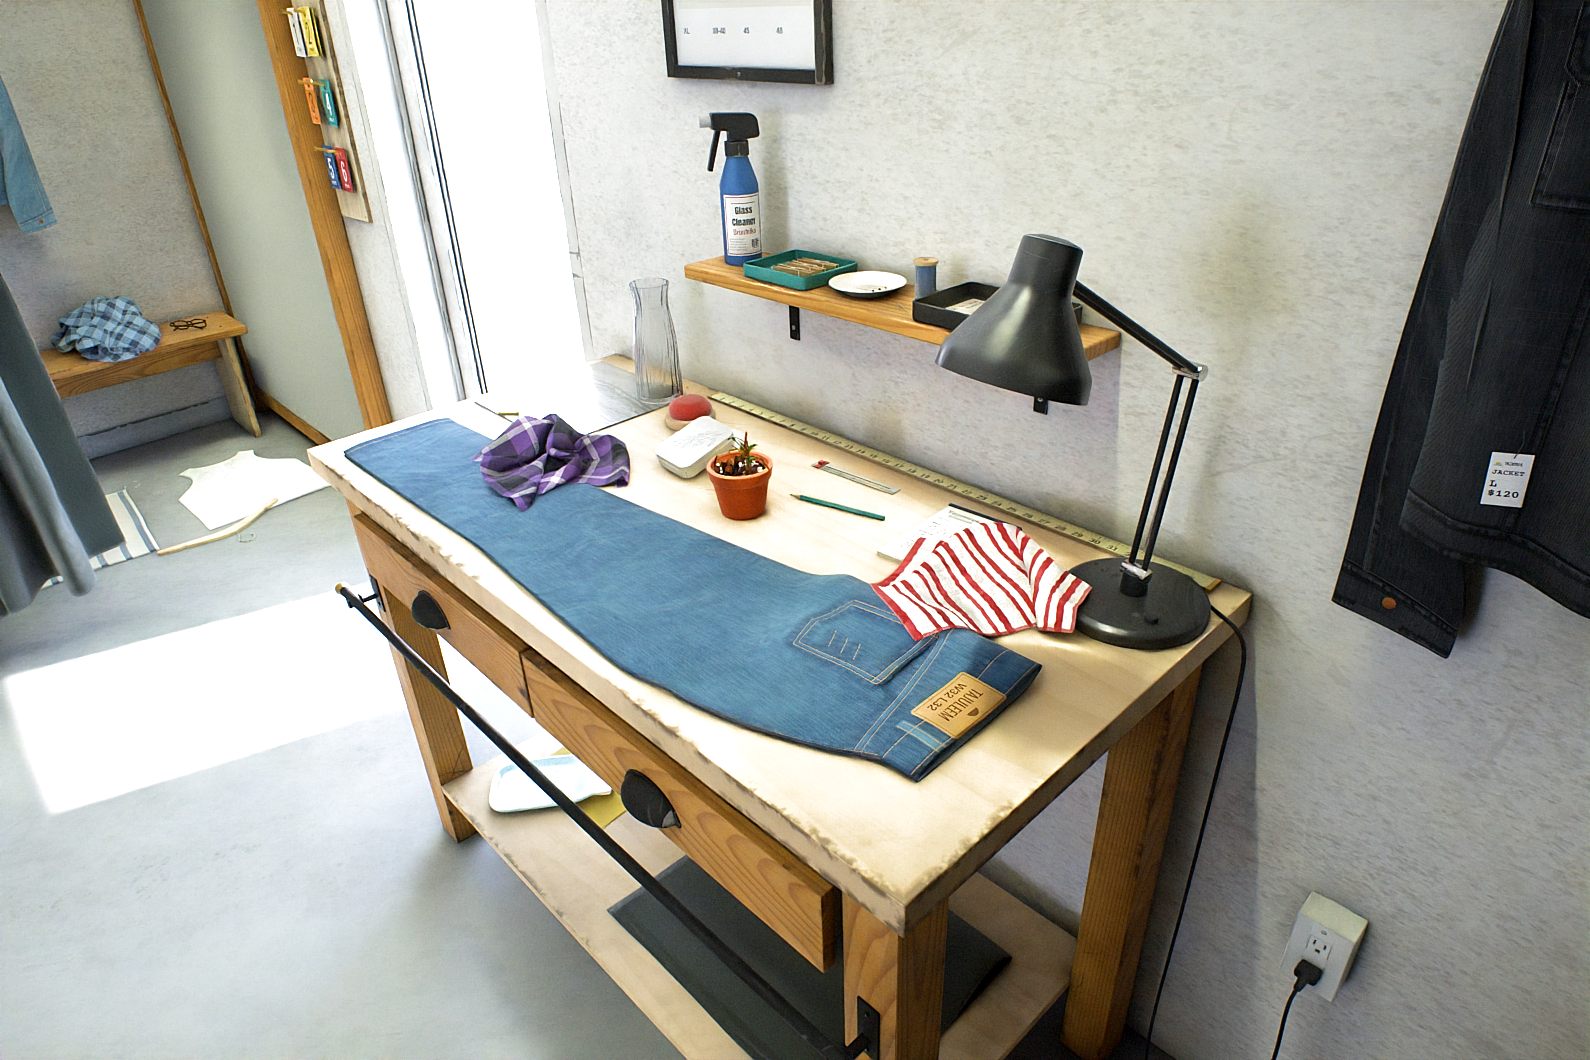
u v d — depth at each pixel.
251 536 3.162
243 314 3.814
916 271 1.240
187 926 1.808
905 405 1.439
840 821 0.849
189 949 1.762
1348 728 1.108
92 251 3.567
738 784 0.898
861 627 1.071
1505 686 0.965
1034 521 1.291
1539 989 1.046
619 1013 1.632
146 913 1.836
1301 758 1.167
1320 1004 1.276
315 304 3.100
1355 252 0.925
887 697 0.974
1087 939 1.418
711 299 1.684
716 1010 1.454
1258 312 1.014
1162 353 0.976
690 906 1.623
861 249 1.390
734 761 0.920
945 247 1.281
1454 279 0.832
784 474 1.453
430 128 2.458
